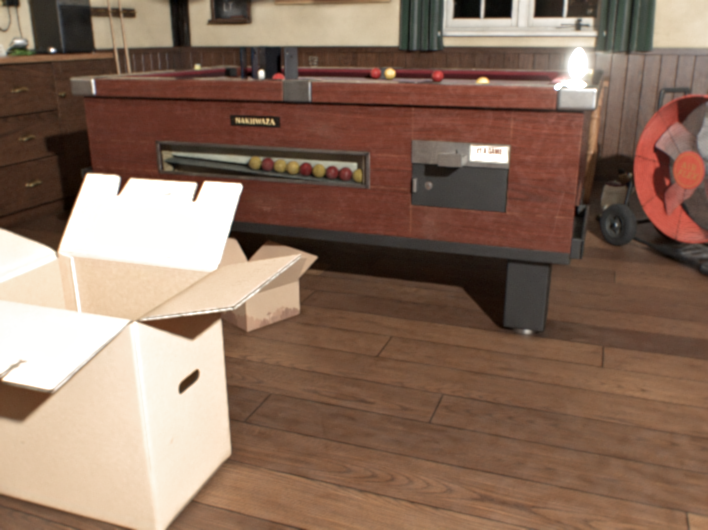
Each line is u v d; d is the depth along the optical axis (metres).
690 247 3.167
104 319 1.243
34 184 3.698
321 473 1.602
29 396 1.390
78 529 1.417
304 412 1.864
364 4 5.023
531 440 1.729
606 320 2.459
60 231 3.623
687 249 3.275
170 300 1.319
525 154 2.112
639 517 1.446
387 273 2.958
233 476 1.592
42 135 3.750
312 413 1.859
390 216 2.332
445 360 2.161
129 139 2.610
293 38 5.294
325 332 2.370
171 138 2.542
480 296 2.692
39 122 3.719
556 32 4.593
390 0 4.944
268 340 2.309
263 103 2.368
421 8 4.839
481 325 2.422
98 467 1.389
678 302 2.621
